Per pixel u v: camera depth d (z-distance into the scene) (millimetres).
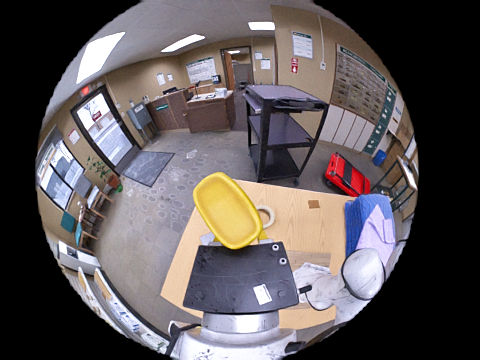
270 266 69
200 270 72
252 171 1568
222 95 1737
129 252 964
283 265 66
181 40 1324
